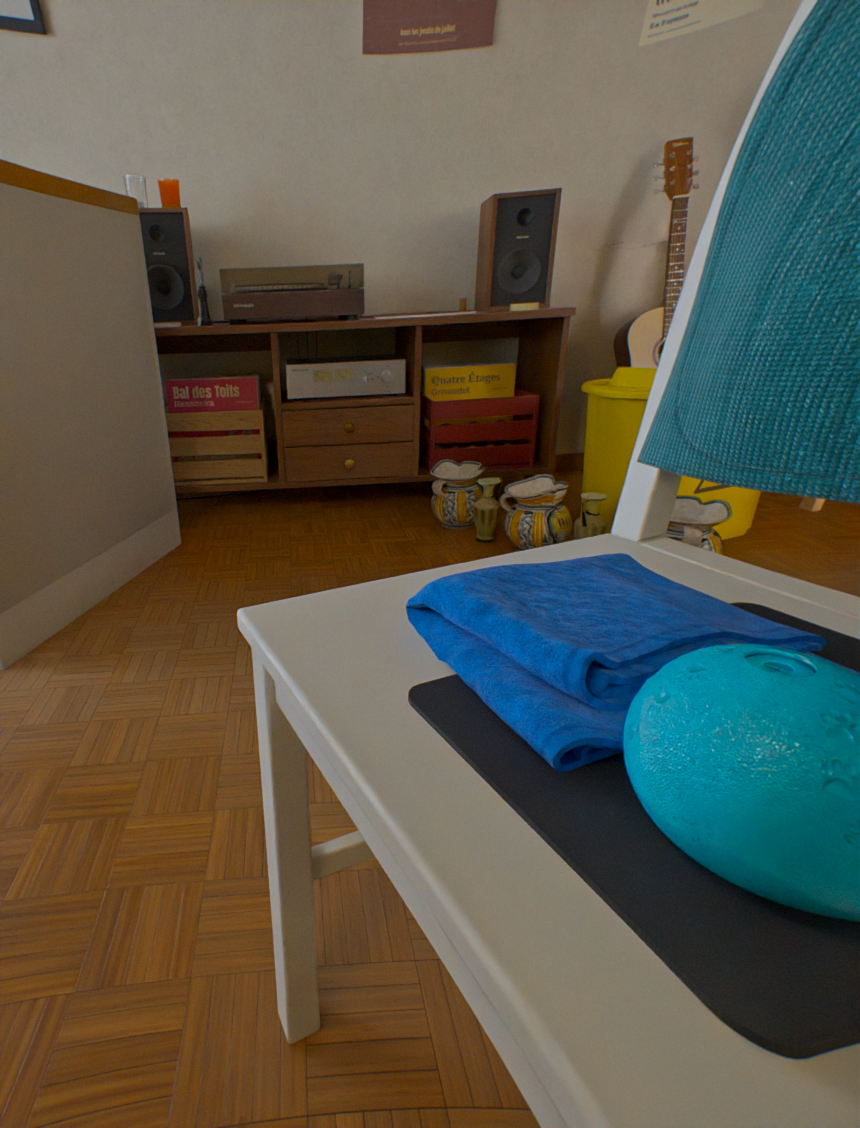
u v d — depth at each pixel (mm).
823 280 482
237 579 1742
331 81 2190
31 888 843
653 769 255
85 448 1552
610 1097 211
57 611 1492
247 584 1708
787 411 497
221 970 729
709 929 253
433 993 699
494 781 323
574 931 254
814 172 497
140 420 1770
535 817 301
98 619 1550
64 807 971
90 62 2154
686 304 594
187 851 882
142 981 724
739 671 248
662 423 599
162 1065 654
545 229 2096
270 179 2271
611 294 2448
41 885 846
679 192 2207
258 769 1026
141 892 826
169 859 871
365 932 763
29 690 1272
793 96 516
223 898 812
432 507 2065
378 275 2387
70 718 1178
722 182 575
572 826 296
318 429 2148
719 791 235
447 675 421
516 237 2108
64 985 728
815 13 518
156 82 2173
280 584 1699
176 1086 640
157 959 745
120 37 2138
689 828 247
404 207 2318
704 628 393
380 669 430
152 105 2191
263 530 2120
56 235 1427
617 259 2409
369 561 1827
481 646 413
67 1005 710
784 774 226
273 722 536
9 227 1302
